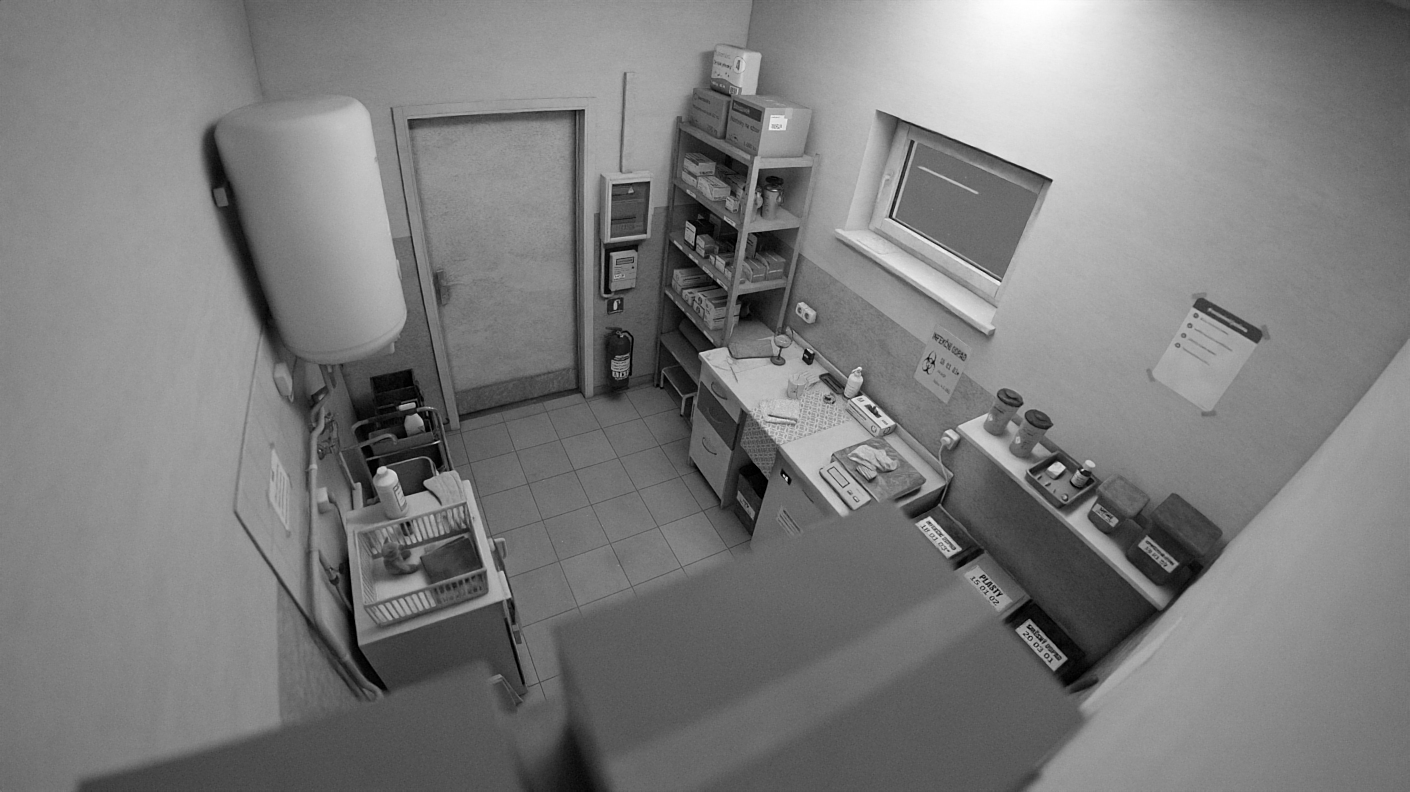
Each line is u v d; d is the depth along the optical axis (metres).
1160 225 1.462
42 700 0.397
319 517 1.759
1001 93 1.812
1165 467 1.584
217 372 1.153
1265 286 1.241
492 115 2.736
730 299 2.972
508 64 2.509
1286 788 0.199
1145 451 1.636
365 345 1.719
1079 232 1.696
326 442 2.175
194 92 1.225
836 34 2.415
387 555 1.770
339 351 1.675
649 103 2.964
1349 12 0.901
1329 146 1.028
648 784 0.372
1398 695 0.174
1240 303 1.308
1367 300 1.026
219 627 0.851
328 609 1.553
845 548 0.563
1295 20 1.010
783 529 2.716
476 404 3.730
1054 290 1.823
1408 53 0.821
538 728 0.599
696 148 3.268
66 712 0.425
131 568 0.636
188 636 0.736
